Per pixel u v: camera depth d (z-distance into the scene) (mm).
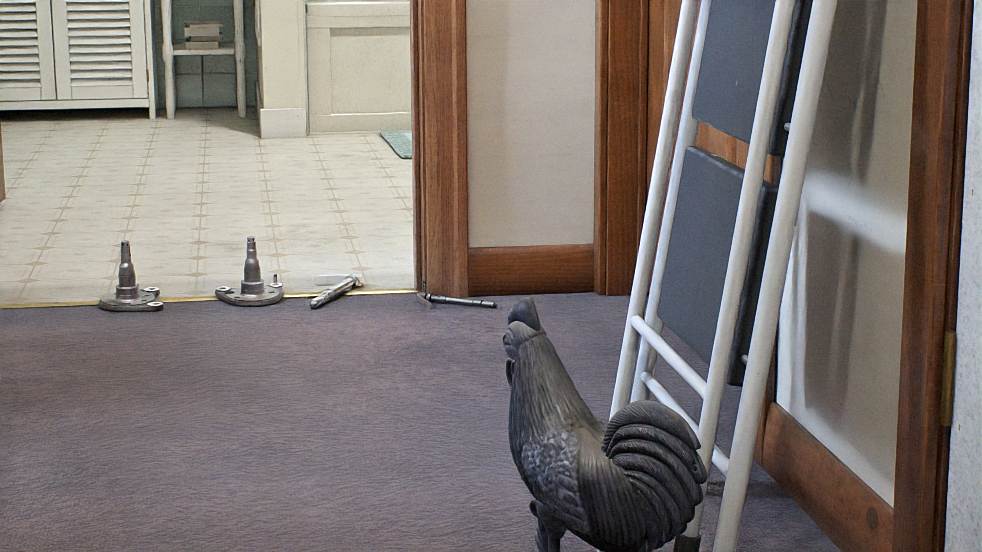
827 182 1870
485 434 2232
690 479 1537
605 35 2907
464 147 2936
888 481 1726
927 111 1555
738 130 1748
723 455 1712
